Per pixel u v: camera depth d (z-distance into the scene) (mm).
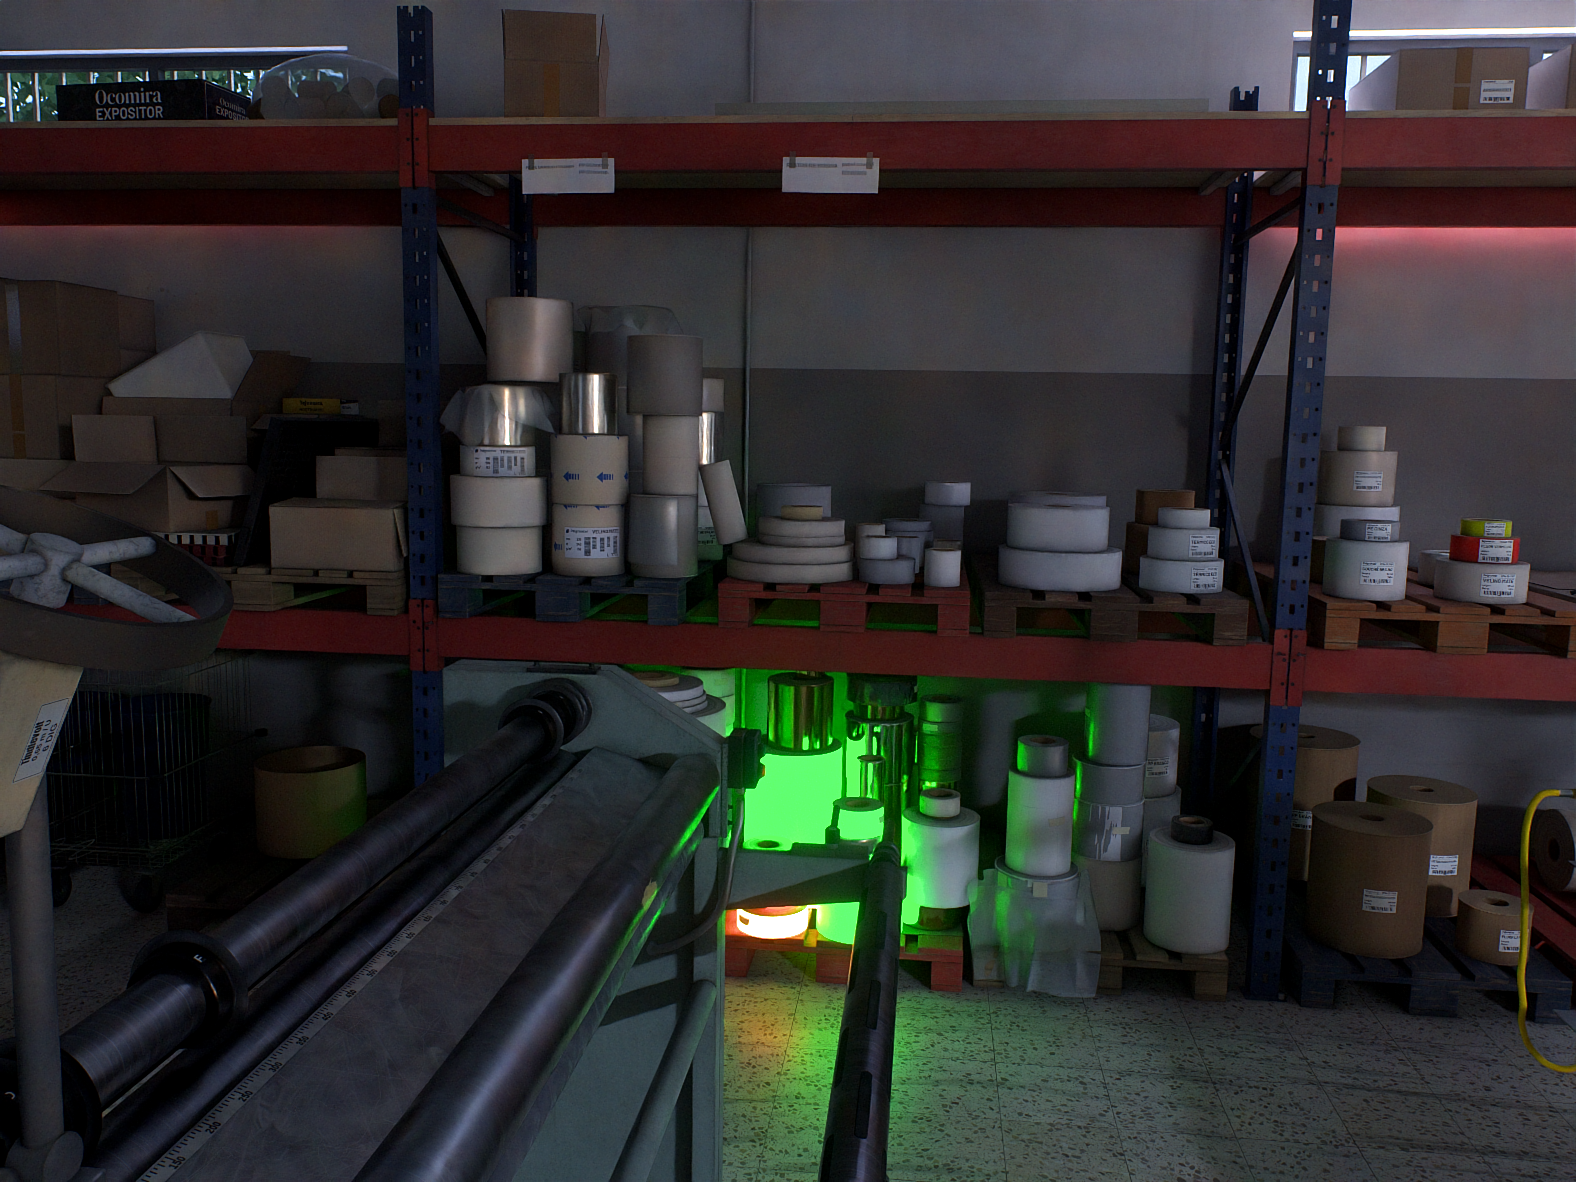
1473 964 3923
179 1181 972
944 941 4024
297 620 4183
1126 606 3825
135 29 5169
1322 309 3698
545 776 2082
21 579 733
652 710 2252
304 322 5253
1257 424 4882
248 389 4695
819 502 4548
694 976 2310
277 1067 1138
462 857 1700
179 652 727
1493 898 4042
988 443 5005
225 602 785
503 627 4107
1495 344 4748
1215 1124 3247
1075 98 4800
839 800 4106
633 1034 2392
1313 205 3664
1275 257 4795
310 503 4137
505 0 4989
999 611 3868
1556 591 4148
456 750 2304
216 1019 1094
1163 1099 3364
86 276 5332
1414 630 4042
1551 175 4356
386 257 5178
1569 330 4713
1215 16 4707
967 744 5174
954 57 4829
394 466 4379
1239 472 4913
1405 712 4962
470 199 4987
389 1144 993
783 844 4377
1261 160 3663
